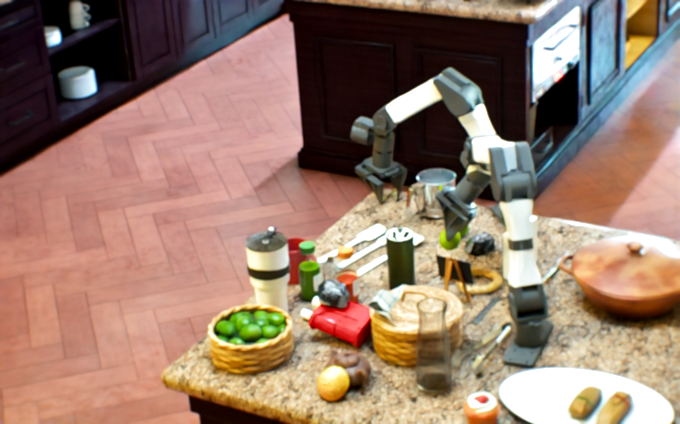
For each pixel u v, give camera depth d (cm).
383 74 571.7
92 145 660.8
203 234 558.4
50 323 496.8
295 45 589.2
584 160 602.2
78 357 472.6
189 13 742.2
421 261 331.4
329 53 581.6
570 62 579.1
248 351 286.0
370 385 281.2
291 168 616.4
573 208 557.0
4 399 449.8
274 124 669.4
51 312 504.6
